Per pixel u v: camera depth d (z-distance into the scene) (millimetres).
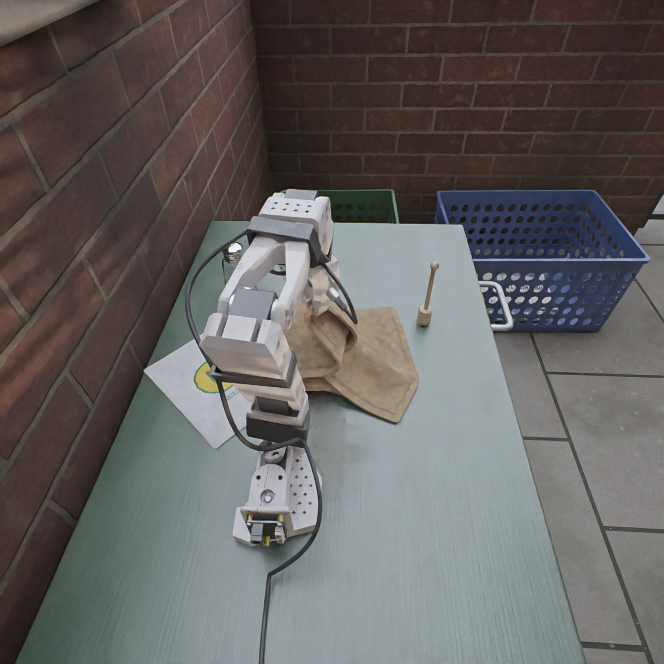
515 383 1274
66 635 383
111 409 571
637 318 1448
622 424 1172
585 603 888
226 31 1017
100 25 522
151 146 661
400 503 458
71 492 493
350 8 1213
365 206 1521
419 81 1335
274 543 433
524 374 1296
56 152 452
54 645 378
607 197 1570
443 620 385
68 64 466
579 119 1386
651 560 941
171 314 666
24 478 420
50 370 452
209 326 290
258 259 339
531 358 1338
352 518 448
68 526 490
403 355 592
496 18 1209
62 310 468
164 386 568
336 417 532
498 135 1437
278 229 351
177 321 655
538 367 1313
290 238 349
